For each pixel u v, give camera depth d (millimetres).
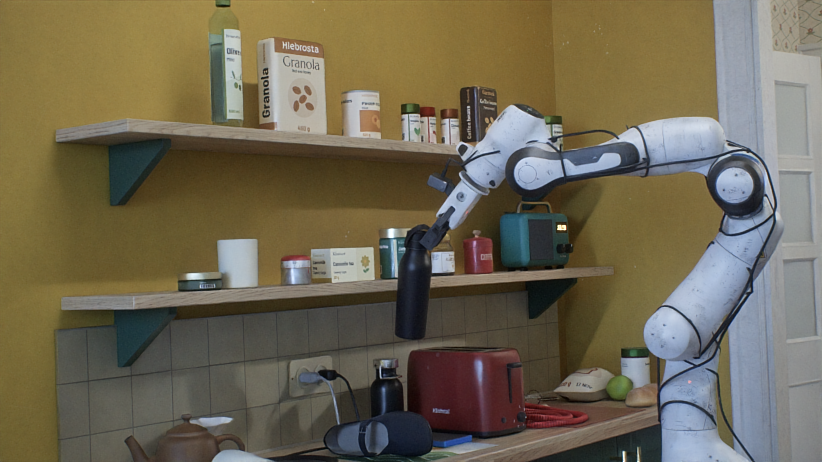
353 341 2864
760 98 3252
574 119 3607
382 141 2666
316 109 2599
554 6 3648
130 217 2379
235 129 2322
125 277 2363
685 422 2404
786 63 4718
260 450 2611
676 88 3403
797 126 4774
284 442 2669
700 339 2368
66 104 2275
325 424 2775
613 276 3528
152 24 2445
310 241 2778
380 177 2985
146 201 2412
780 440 3238
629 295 3497
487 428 2690
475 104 3083
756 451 3239
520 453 2587
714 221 3334
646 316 3463
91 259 2302
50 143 2243
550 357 3539
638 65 3476
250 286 2370
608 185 3537
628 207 3497
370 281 2615
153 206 2425
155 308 2259
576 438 2769
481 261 3032
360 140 2608
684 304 2374
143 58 2423
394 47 3052
